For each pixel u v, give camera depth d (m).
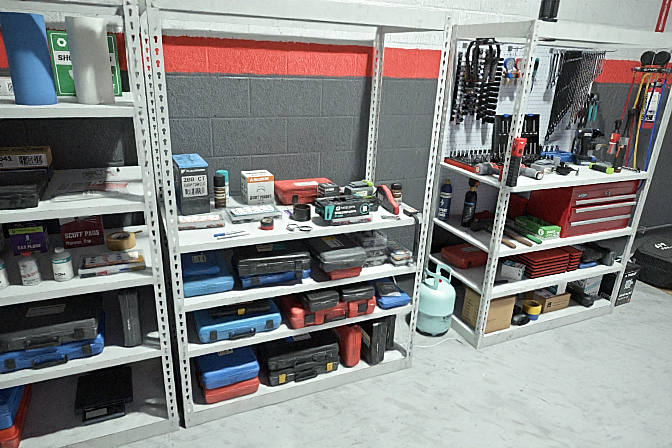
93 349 1.834
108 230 2.213
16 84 1.473
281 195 2.309
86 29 1.503
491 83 2.836
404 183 2.953
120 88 1.867
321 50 2.440
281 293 2.054
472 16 2.743
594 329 3.020
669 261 3.510
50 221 2.185
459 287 3.342
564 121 3.255
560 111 3.084
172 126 2.264
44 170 1.783
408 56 2.660
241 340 2.055
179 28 2.132
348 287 2.229
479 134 2.982
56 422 1.996
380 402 2.298
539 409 2.298
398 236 3.080
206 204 2.146
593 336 2.941
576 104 2.969
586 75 2.887
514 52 2.875
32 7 1.830
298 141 2.560
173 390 1.994
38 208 1.574
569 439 2.122
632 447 2.092
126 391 2.125
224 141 2.393
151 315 2.148
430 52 2.709
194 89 2.248
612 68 3.367
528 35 2.160
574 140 3.213
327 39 2.433
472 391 2.403
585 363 2.670
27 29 1.427
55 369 1.764
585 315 3.109
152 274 1.803
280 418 2.170
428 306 2.774
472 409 2.278
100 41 1.542
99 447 1.943
